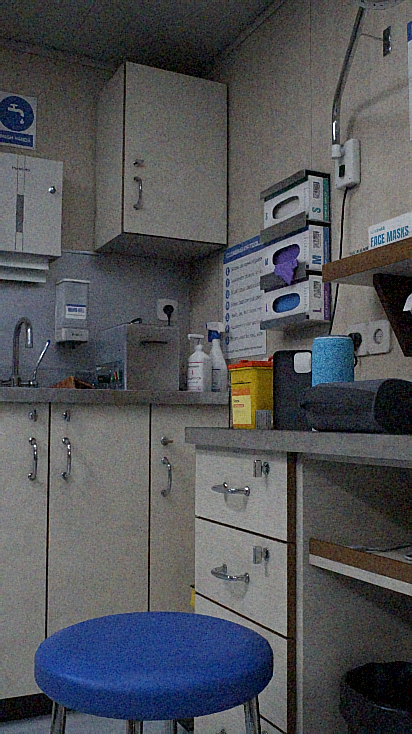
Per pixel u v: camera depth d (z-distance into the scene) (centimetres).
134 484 210.3
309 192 201.7
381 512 140.9
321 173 204.3
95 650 97.1
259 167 242.2
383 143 185.2
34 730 190.8
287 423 140.4
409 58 176.9
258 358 238.5
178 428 217.5
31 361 258.1
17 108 261.0
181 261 286.2
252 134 247.2
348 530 137.2
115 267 274.2
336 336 129.3
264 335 235.0
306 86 218.2
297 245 209.0
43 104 265.7
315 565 131.0
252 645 100.6
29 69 264.2
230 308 256.7
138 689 87.3
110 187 255.6
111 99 258.4
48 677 93.0
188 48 267.7
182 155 253.8
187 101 255.9
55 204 252.5
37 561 196.7
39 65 265.9
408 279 170.5
